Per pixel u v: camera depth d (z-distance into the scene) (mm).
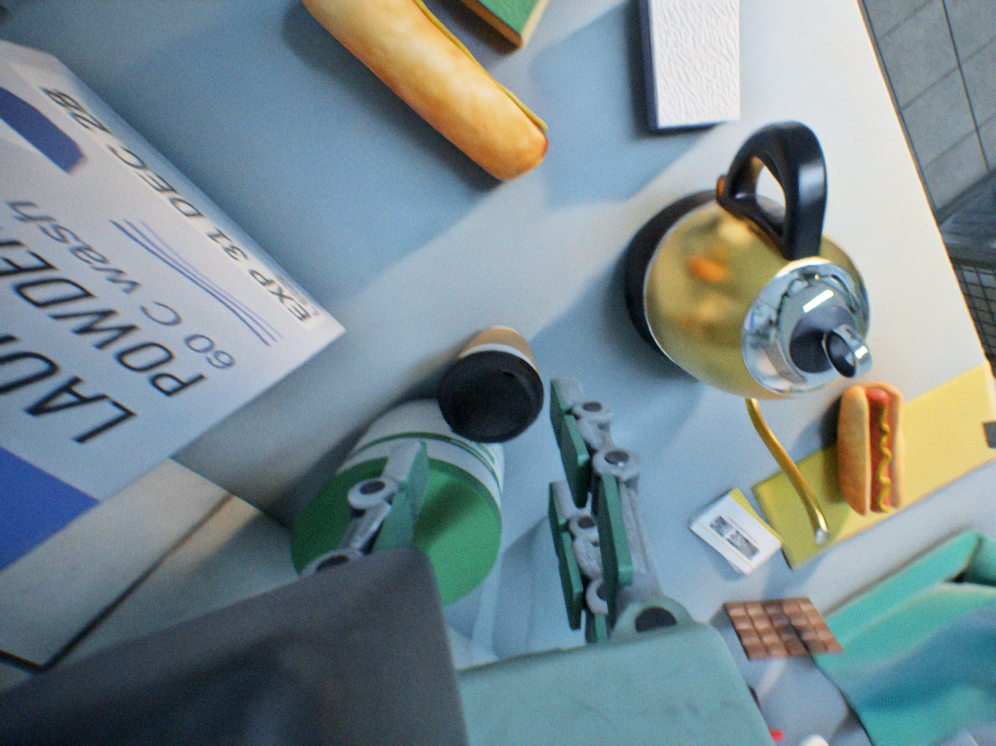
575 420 166
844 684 571
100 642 264
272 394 351
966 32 1275
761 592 550
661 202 363
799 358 243
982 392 507
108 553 290
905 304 448
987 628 602
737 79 311
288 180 306
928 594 557
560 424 172
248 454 363
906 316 453
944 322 466
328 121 299
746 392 280
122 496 314
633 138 342
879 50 1240
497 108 266
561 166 338
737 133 357
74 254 202
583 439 149
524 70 312
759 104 353
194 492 350
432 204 329
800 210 227
